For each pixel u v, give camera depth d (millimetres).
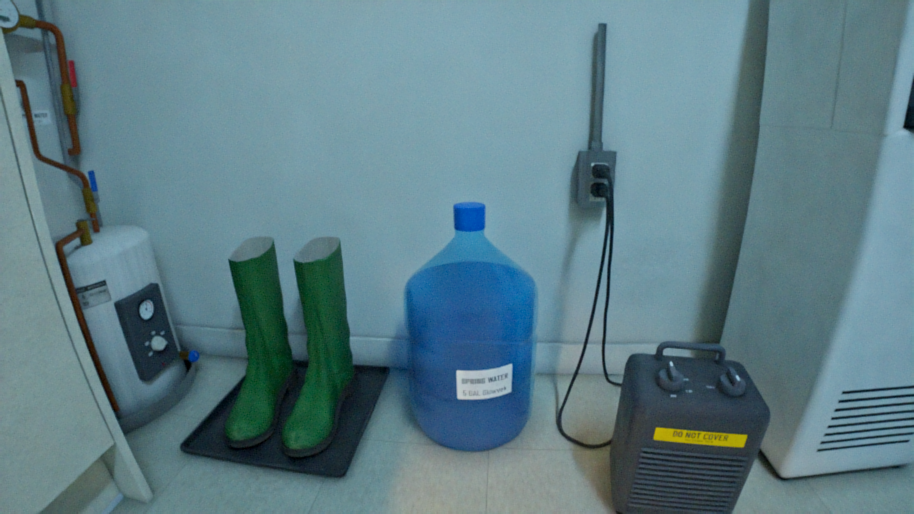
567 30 772
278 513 628
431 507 652
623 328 971
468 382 701
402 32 802
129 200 986
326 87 851
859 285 501
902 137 430
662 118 809
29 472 411
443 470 731
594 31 768
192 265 1030
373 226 945
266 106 875
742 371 580
